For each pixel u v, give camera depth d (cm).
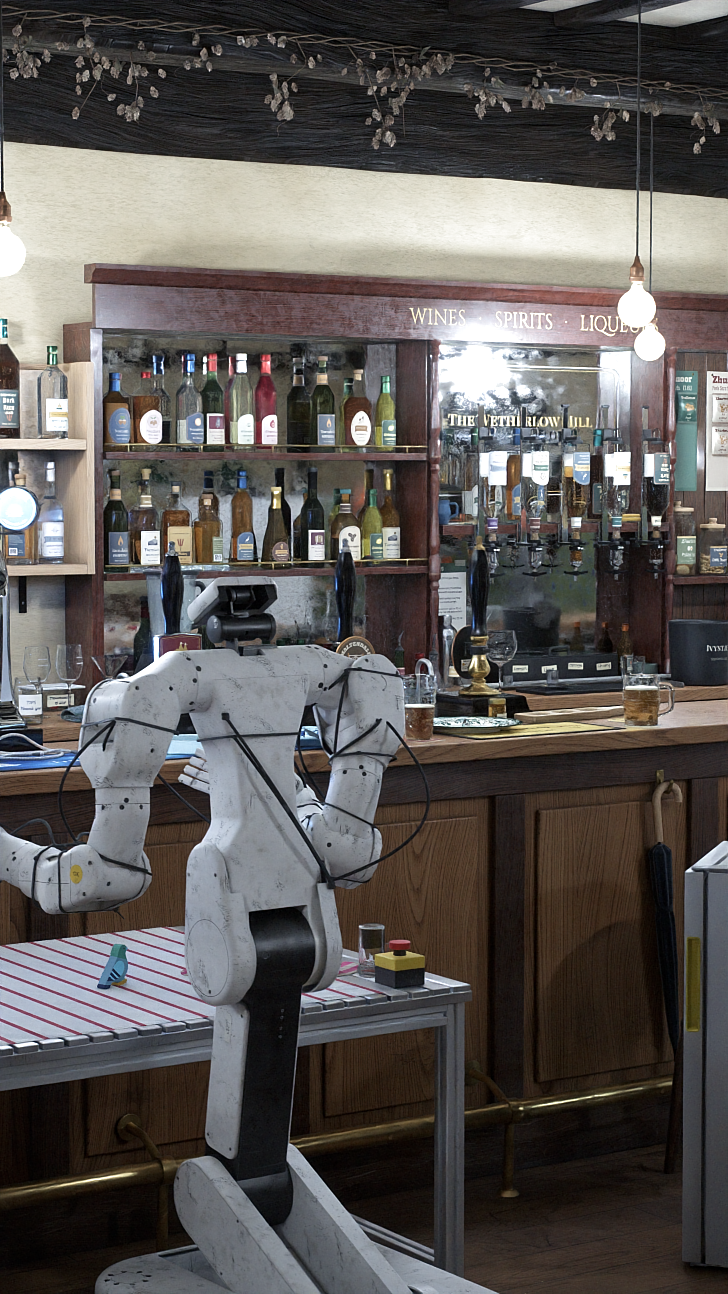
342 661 428.9
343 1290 416.5
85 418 743.7
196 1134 573.6
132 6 651.0
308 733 584.8
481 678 655.3
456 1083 477.0
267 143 797.0
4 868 420.0
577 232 867.7
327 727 434.7
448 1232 477.3
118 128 768.8
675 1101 618.6
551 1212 588.6
